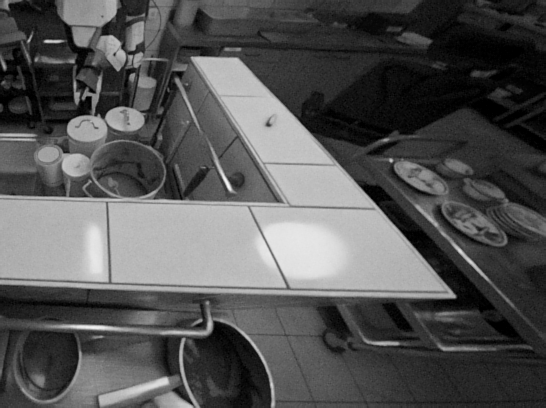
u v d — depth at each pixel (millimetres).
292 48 1697
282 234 303
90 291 304
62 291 320
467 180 880
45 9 907
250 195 411
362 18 1887
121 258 286
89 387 493
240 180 432
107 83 1969
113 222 319
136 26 915
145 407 455
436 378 1063
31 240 303
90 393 487
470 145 2166
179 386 462
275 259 283
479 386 1034
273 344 1178
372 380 1071
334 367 1109
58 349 533
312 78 1897
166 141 877
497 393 1014
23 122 2456
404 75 1097
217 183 520
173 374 482
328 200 337
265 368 434
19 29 2149
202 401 471
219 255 286
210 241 298
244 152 430
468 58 933
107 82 1981
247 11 1811
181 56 1949
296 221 315
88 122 752
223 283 265
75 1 823
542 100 2235
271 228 309
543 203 788
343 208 330
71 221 320
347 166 1991
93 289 280
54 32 2161
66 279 270
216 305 472
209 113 561
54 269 278
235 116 477
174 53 1836
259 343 1183
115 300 447
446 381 1054
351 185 355
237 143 451
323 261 279
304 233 303
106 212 331
